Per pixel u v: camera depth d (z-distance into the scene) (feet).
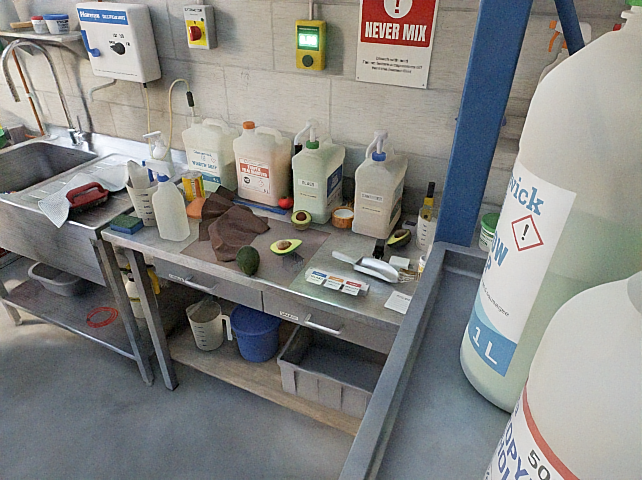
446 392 0.958
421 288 1.150
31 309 6.987
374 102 4.717
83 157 6.831
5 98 7.449
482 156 1.166
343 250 4.503
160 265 4.898
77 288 7.194
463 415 0.910
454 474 0.805
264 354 6.030
